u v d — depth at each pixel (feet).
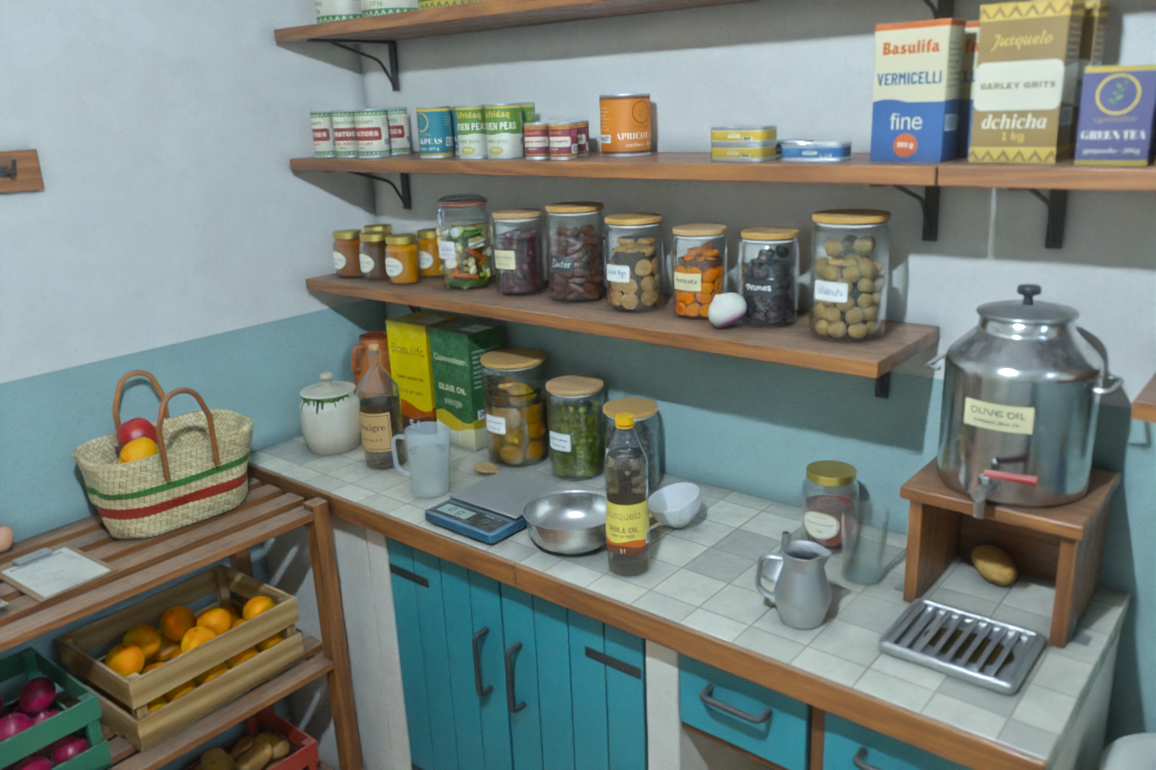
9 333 6.321
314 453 7.794
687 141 6.255
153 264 7.006
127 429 6.627
